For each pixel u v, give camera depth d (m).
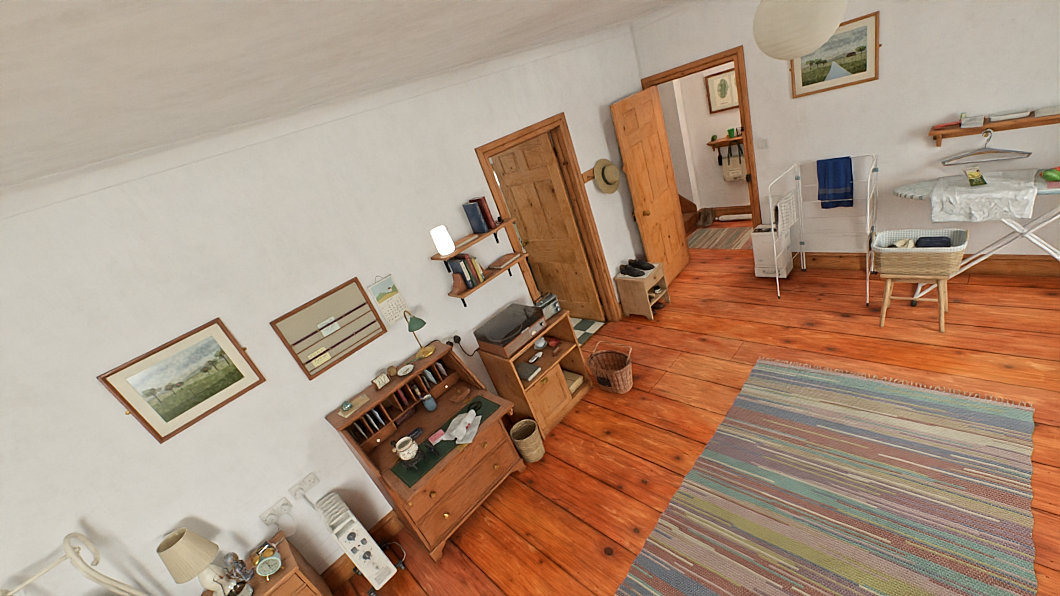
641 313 4.250
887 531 1.964
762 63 3.508
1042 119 2.558
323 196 2.401
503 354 2.922
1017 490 1.938
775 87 3.534
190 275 2.040
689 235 5.742
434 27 1.607
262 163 2.190
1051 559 1.699
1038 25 2.494
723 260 4.807
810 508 2.164
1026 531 1.800
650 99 4.170
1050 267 2.973
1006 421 2.223
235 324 2.182
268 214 2.231
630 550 2.282
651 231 4.364
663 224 4.521
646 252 4.334
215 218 2.083
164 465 2.047
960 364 2.619
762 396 2.901
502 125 3.182
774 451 2.510
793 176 3.792
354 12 1.142
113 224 1.847
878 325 3.135
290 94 1.822
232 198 2.120
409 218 2.761
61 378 1.789
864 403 2.594
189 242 2.025
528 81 3.306
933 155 3.096
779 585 1.918
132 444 1.961
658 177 4.383
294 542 2.485
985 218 2.658
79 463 1.851
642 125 4.090
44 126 1.128
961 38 2.718
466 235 3.067
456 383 2.893
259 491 2.334
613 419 3.182
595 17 2.944
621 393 3.397
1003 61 2.652
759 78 3.577
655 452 2.791
